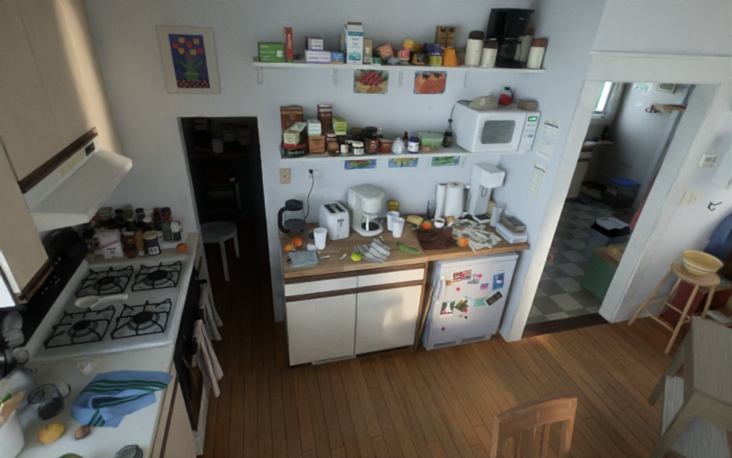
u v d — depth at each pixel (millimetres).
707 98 2535
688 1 2145
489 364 2926
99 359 1658
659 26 2170
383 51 2161
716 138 2706
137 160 2341
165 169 2408
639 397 2729
